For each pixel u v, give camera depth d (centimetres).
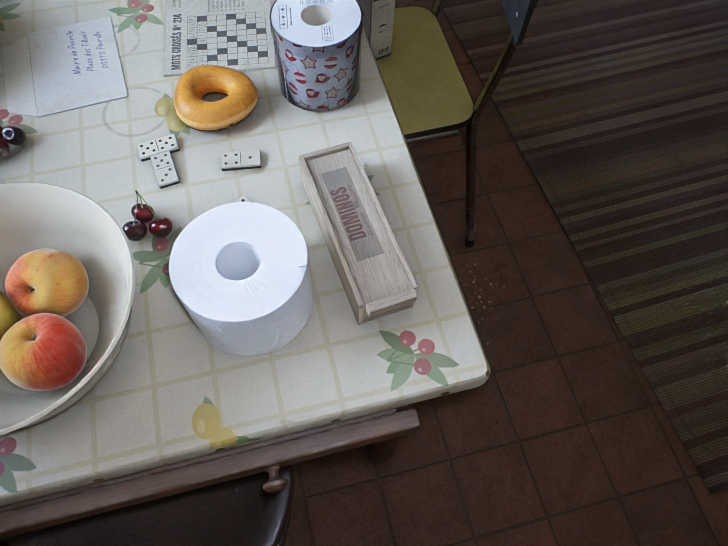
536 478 126.1
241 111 71.3
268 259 54.4
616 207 159.0
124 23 82.0
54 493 56.5
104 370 50.7
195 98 70.3
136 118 73.9
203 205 67.9
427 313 62.0
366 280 58.6
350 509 122.5
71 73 77.1
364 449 128.3
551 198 160.1
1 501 53.3
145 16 82.8
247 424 56.2
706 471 126.8
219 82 73.0
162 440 55.3
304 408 57.0
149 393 57.4
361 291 58.0
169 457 54.9
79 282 56.4
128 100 75.3
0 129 70.5
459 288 63.7
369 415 60.6
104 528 78.9
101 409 56.6
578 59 185.5
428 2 198.0
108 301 58.1
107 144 71.9
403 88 117.1
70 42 79.8
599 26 192.9
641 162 166.5
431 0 198.5
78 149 71.4
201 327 56.0
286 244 55.2
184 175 69.9
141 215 64.8
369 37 115.3
